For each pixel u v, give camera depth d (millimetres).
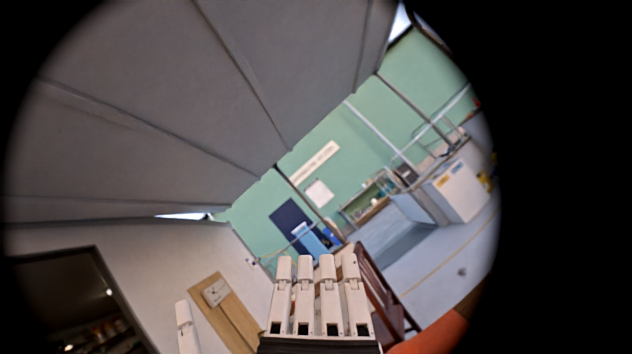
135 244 1657
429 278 1876
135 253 1595
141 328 1214
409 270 2291
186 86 1129
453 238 2083
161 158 1475
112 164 1216
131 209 1722
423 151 6164
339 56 1885
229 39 1001
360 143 6764
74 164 1030
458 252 1817
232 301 2073
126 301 1264
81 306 2345
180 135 1416
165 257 1820
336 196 6981
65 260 1493
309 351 122
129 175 1392
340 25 1498
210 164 1993
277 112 2027
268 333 153
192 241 2303
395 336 947
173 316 1461
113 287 1286
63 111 791
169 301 1528
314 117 2771
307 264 203
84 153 1024
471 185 2061
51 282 1573
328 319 151
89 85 788
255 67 1346
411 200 2752
